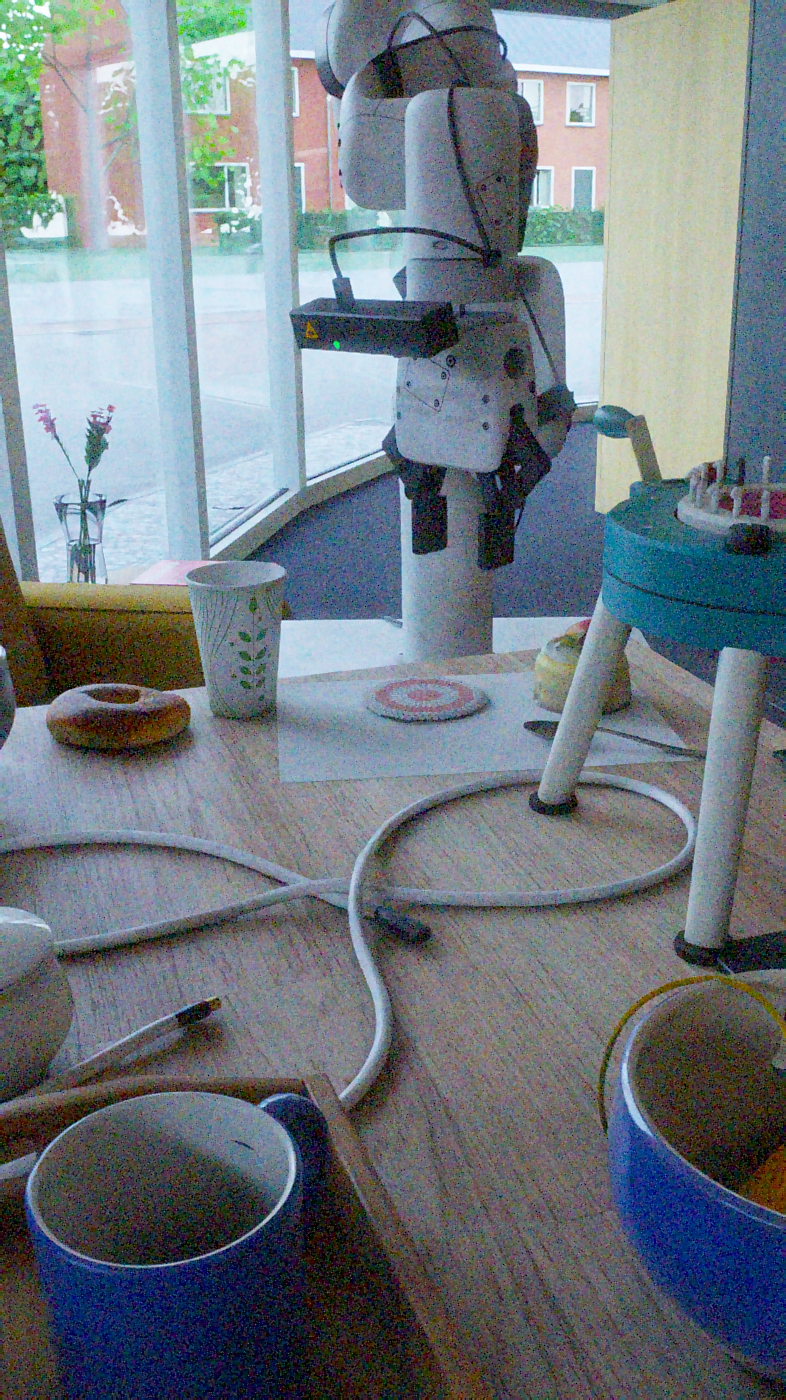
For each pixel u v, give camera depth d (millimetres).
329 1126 494
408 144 849
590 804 871
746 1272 379
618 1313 463
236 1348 363
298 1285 385
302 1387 400
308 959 693
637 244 4780
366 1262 458
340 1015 643
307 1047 618
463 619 1341
